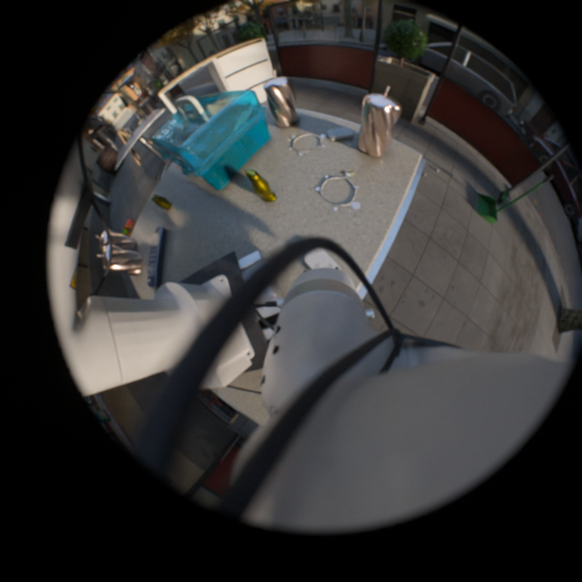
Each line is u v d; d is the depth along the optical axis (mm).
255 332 210
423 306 926
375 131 239
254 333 210
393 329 74
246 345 200
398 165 298
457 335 866
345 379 61
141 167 1487
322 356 68
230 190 308
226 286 219
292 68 1241
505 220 988
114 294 846
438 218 1023
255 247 281
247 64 805
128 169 1616
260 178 243
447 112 926
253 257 235
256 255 236
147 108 1466
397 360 80
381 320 930
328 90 1394
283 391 58
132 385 424
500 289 886
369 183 292
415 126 1215
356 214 282
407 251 995
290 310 111
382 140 257
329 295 117
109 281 854
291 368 64
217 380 129
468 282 927
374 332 99
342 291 127
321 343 75
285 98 254
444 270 957
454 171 1097
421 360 79
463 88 549
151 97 2172
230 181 312
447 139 1180
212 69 734
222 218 296
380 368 71
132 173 1520
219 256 282
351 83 1233
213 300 183
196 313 144
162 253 287
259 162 317
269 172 309
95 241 812
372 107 190
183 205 313
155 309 106
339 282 139
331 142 317
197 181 324
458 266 954
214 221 296
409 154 304
